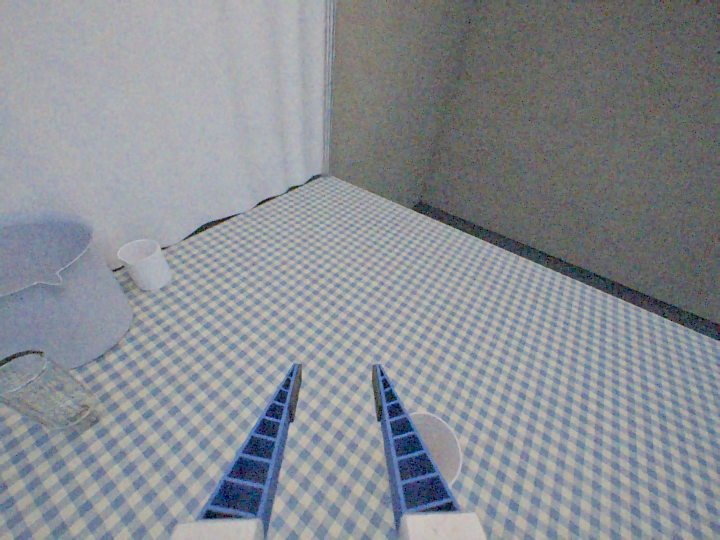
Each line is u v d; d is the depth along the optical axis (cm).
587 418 53.0
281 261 75.2
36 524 35.5
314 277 72.2
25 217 48.1
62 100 49.0
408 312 67.0
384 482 42.5
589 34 146.1
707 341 70.5
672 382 60.7
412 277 76.1
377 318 64.8
